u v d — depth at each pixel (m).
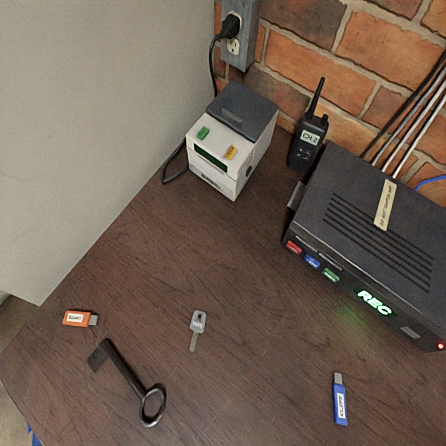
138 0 0.360
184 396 0.348
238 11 0.456
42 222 0.374
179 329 0.387
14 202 0.324
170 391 0.349
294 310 0.411
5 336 1.019
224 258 0.445
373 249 0.402
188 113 0.611
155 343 0.376
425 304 0.366
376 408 0.356
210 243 0.456
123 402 0.340
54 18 0.276
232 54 0.522
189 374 0.360
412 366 0.384
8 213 0.323
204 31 0.528
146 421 0.327
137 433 0.326
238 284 0.425
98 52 0.339
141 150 0.511
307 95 0.524
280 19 0.463
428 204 0.452
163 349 0.373
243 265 0.441
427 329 0.352
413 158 0.469
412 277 0.384
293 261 0.451
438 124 0.411
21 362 0.353
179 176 0.521
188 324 0.391
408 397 0.364
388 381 0.372
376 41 0.394
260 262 0.446
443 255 0.405
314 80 0.495
